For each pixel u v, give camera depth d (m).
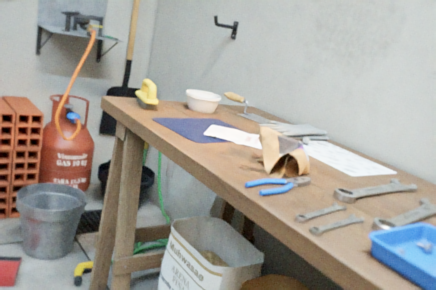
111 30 2.515
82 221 2.317
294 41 1.732
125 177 1.469
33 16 2.261
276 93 1.818
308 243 0.761
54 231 1.863
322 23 1.617
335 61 1.573
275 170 1.080
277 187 0.974
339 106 1.562
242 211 0.905
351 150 1.473
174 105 1.598
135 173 1.487
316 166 1.200
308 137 1.475
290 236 0.796
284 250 1.796
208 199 2.227
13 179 2.132
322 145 1.455
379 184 1.155
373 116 1.452
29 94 2.382
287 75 1.766
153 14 2.625
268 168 1.074
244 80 1.983
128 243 1.541
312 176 1.105
